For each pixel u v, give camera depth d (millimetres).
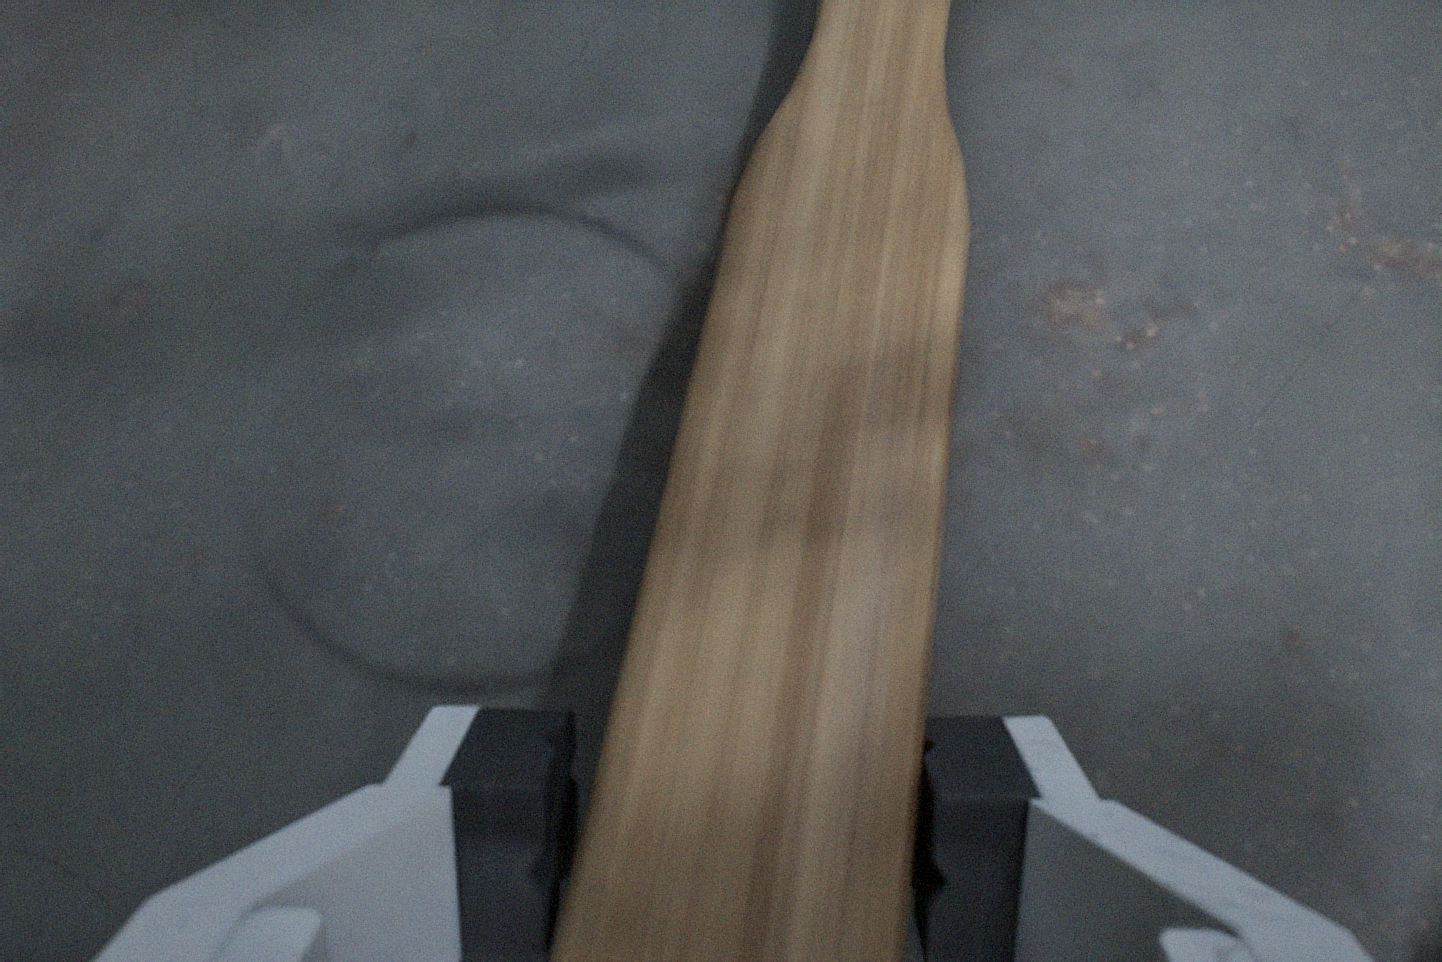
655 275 157
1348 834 127
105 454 155
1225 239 152
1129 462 143
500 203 163
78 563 150
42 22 181
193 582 148
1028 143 159
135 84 175
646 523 145
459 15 175
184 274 163
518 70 170
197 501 151
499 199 163
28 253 167
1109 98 160
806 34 168
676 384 151
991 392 147
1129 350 147
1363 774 128
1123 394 146
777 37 168
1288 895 125
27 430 157
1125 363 147
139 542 150
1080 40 164
